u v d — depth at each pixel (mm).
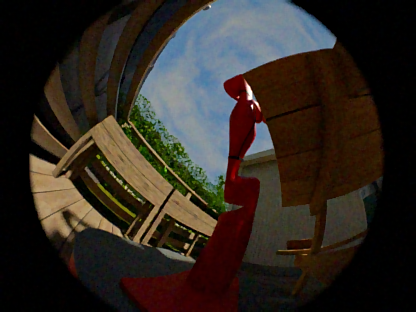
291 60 92
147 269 90
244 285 117
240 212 193
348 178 122
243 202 240
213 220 1152
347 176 125
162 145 2483
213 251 144
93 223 286
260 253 1019
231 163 279
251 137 273
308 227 799
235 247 141
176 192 878
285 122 202
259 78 163
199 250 1269
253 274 703
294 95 146
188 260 263
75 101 186
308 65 74
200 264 130
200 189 3365
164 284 63
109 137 509
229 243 148
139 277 55
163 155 2423
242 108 278
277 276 495
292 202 387
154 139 2455
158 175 785
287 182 325
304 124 174
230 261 120
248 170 2832
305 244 265
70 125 198
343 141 74
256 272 753
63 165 179
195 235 1188
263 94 186
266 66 135
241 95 287
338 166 107
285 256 711
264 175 2316
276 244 989
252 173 2639
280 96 168
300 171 264
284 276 424
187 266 199
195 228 923
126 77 525
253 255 1062
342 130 67
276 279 406
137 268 75
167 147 2655
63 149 199
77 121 318
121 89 621
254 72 158
